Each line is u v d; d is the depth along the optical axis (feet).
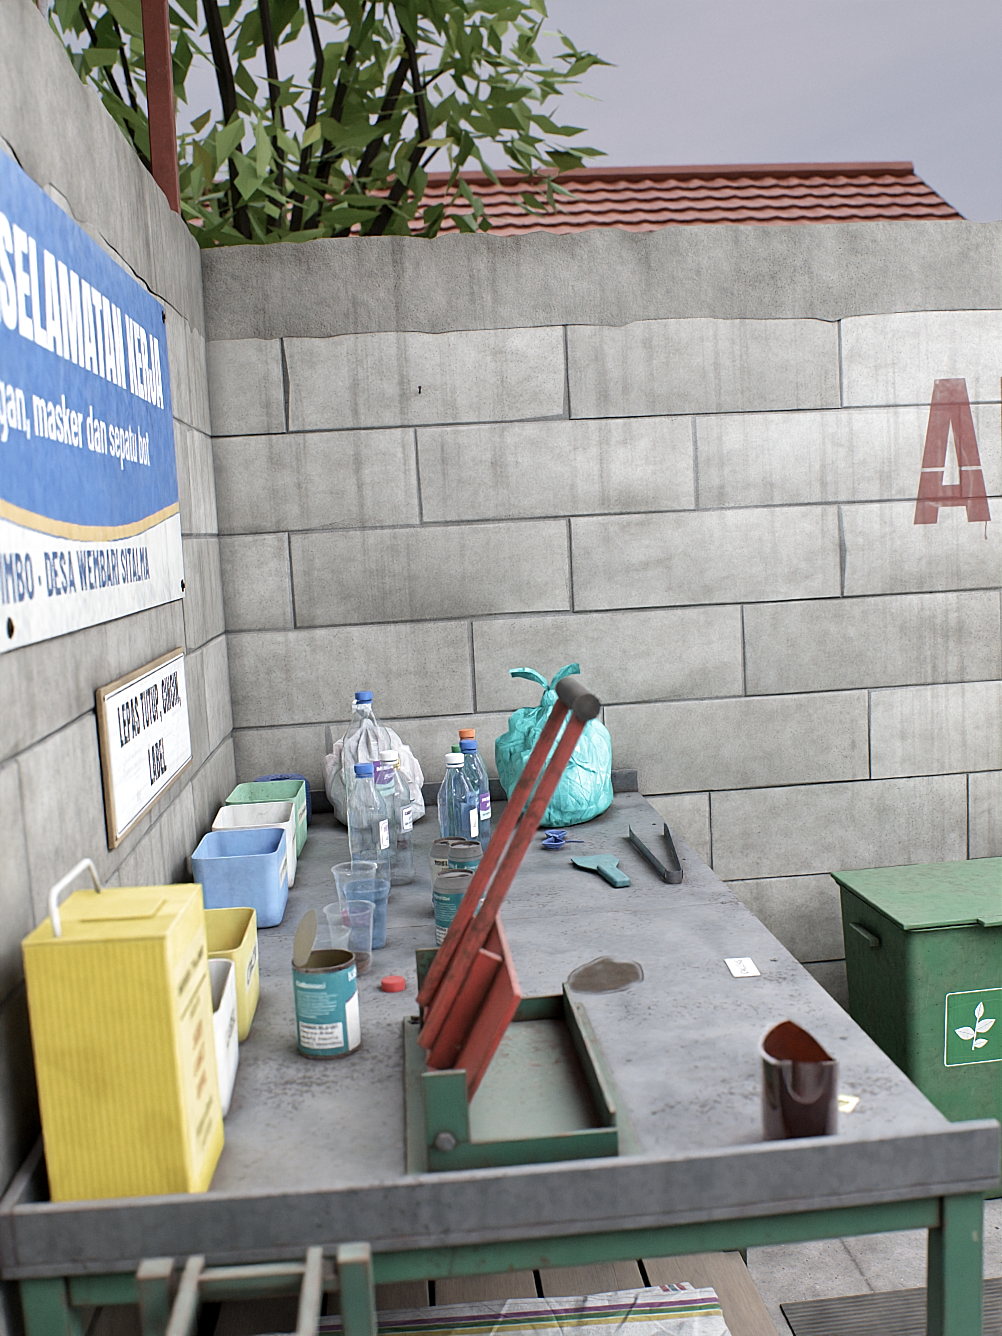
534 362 9.295
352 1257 3.181
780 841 9.821
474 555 9.400
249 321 9.093
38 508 4.476
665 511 9.492
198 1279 3.113
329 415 9.214
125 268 6.359
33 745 4.375
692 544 9.521
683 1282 6.565
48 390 4.676
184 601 7.563
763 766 9.742
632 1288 6.539
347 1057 4.935
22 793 4.177
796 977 5.536
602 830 8.409
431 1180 3.621
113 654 5.632
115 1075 3.669
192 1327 6.317
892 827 9.886
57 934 3.650
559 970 5.794
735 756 9.716
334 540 9.305
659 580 9.529
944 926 8.126
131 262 6.482
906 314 9.477
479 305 9.212
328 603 9.349
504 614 9.478
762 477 9.512
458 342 9.236
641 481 9.446
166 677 6.640
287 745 9.437
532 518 9.418
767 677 9.675
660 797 9.711
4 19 4.372
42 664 4.493
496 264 9.192
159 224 7.378
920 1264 7.811
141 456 6.327
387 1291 6.624
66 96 5.273
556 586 9.474
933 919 8.139
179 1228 3.571
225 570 9.270
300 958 4.947
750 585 9.590
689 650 9.605
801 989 5.391
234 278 9.052
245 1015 5.129
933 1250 3.884
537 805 4.237
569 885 7.162
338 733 9.459
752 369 9.426
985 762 9.888
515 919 6.589
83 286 5.234
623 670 9.581
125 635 5.900
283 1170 4.056
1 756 3.974
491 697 9.523
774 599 9.616
